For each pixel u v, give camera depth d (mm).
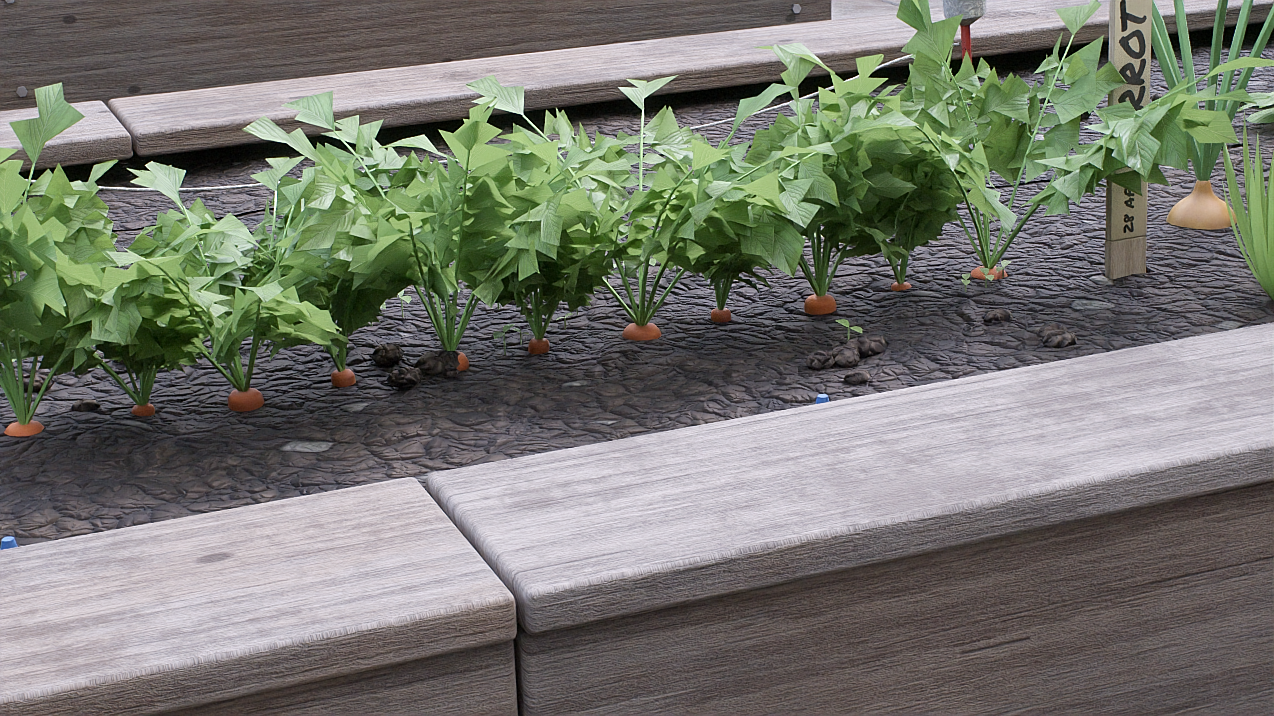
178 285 1051
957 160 1192
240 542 862
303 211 1129
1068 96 1260
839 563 858
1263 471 929
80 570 841
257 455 1054
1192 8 1908
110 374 1106
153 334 1077
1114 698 944
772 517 867
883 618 883
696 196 1115
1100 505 900
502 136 1136
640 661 844
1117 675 941
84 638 784
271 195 1528
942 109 1243
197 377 1171
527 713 833
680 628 847
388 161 1213
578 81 1701
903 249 1231
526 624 815
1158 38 1337
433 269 1113
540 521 872
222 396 1142
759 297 1273
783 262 1140
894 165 1229
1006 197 1450
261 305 1054
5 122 1627
